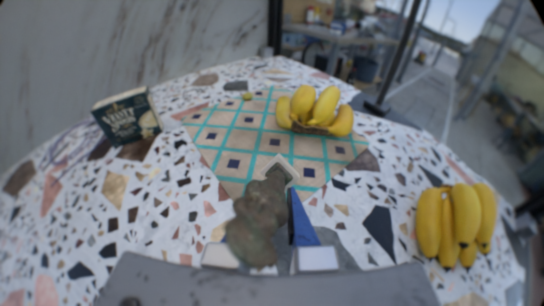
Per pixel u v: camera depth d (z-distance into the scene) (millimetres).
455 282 125
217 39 470
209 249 59
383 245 171
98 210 186
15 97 171
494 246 139
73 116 319
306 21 1489
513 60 2185
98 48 276
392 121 344
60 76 242
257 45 568
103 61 304
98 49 277
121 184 218
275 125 307
